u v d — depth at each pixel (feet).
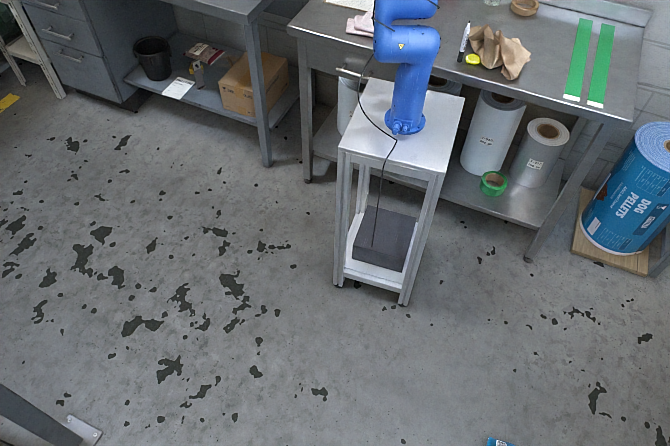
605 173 7.842
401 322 6.679
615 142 7.380
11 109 9.070
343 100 7.314
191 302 6.798
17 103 9.172
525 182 7.238
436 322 6.689
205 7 6.174
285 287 6.966
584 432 5.875
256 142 8.681
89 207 7.749
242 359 6.329
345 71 5.886
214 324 6.610
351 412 5.961
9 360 6.263
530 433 5.856
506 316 6.762
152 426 5.822
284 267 7.162
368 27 5.727
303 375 6.220
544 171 7.020
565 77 5.375
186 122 8.952
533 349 6.485
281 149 8.590
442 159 4.741
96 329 6.535
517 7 6.063
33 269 7.062
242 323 6.626
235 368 6.257
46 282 6.940
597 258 7.285
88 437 5.711
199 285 6.958
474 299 6.909
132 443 5.706
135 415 5.892
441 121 5.063
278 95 8.229
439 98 5.280
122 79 8.540
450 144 4.865
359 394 6.092
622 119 4.997
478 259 7.308
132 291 6.882
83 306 6.730
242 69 7.895
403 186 8.134
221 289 6.927
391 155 4.760
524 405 6.050
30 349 6.354
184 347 6.410
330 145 7.744
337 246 6.164
